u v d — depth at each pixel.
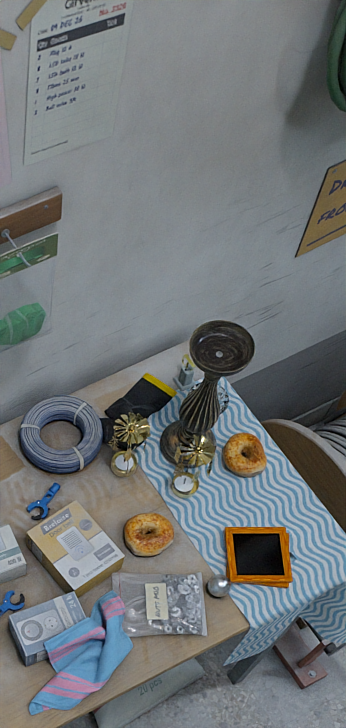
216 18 1.108
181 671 2.195
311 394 2.378
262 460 1.586
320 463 1.907
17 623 1.430
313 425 2.575
